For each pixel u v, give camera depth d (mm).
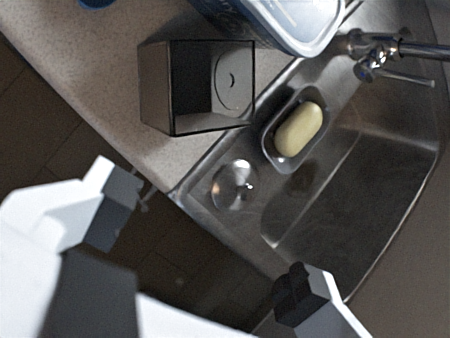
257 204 429
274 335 1754
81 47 259
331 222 831
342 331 89
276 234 863
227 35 325
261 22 252
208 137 360
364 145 925
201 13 309
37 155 1037
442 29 569
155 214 1375
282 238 879
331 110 459
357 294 698
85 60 265
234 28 300
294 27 264
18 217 51
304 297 95
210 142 363
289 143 385
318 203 891
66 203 63
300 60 400
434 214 701
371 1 451
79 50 259
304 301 95
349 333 87
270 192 436
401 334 567
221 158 378
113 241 81
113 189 78
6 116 933
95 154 1164
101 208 76
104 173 81
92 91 278
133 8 274
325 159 888
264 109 392
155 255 1430
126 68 289
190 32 313
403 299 620
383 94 768
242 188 377
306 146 427
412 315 581
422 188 740
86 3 246
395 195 771
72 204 64
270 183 431
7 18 210
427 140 769
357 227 779
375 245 721
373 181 834
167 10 292
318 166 879
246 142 391
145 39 290
